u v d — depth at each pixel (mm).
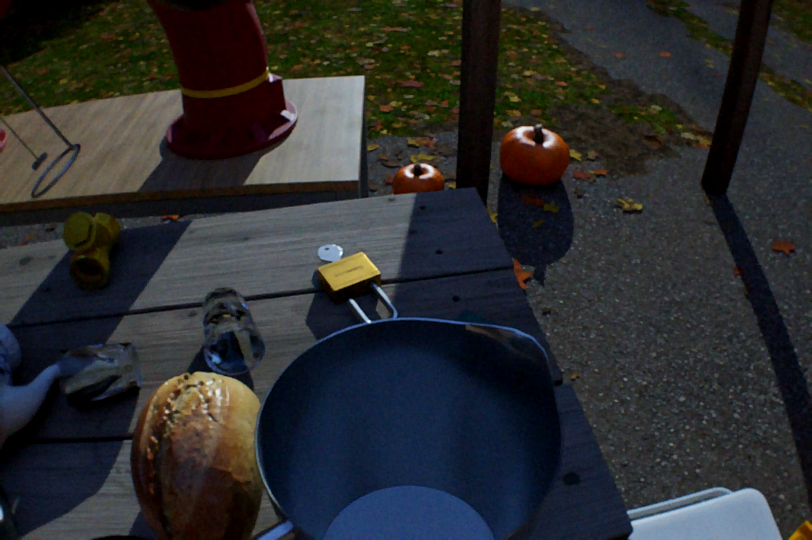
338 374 321
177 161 824
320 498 361
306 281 581
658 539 800
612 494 398
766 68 3463
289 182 770
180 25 737
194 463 339
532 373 296
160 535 338
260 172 791
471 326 307
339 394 331
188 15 725
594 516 385
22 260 611
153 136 891
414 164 2090
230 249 621
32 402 416
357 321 540
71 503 382
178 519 327
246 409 384
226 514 333
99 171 814
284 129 865
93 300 559
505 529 352
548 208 2067
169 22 738
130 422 447
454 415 351
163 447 348
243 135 845
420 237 633
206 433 352
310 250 618
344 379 326
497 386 316
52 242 636
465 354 318
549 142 2127
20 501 376
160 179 787
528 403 298
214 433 354
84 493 391
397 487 408
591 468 416
